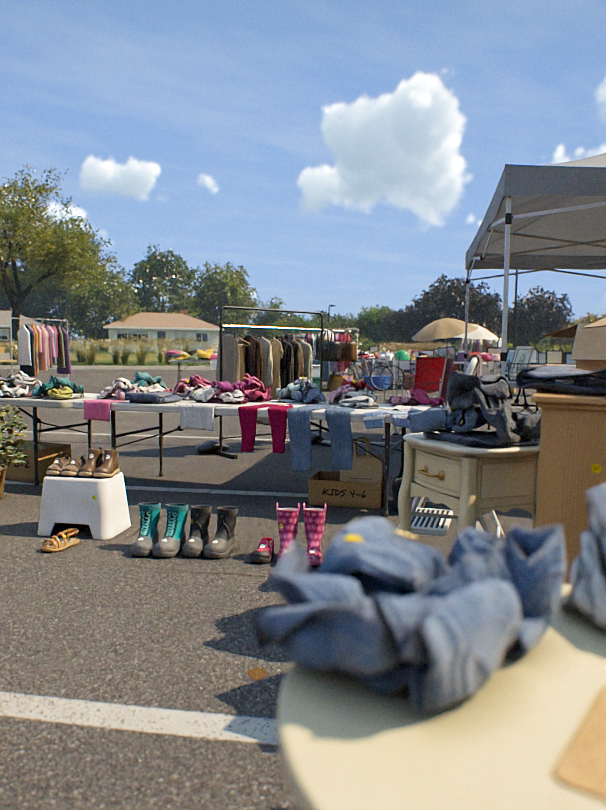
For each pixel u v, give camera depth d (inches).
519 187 164.38
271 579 28.00
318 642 24.26
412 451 89.85
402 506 90.81
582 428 61.31
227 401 164.17
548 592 27.43
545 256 300.89
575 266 299.15
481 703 23.28
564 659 26.73
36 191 1284.42
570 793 18.29
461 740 20.98
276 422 150.34
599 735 21.02
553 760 19.87
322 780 18.90
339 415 145.73
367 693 23.96
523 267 303.66
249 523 140.36
